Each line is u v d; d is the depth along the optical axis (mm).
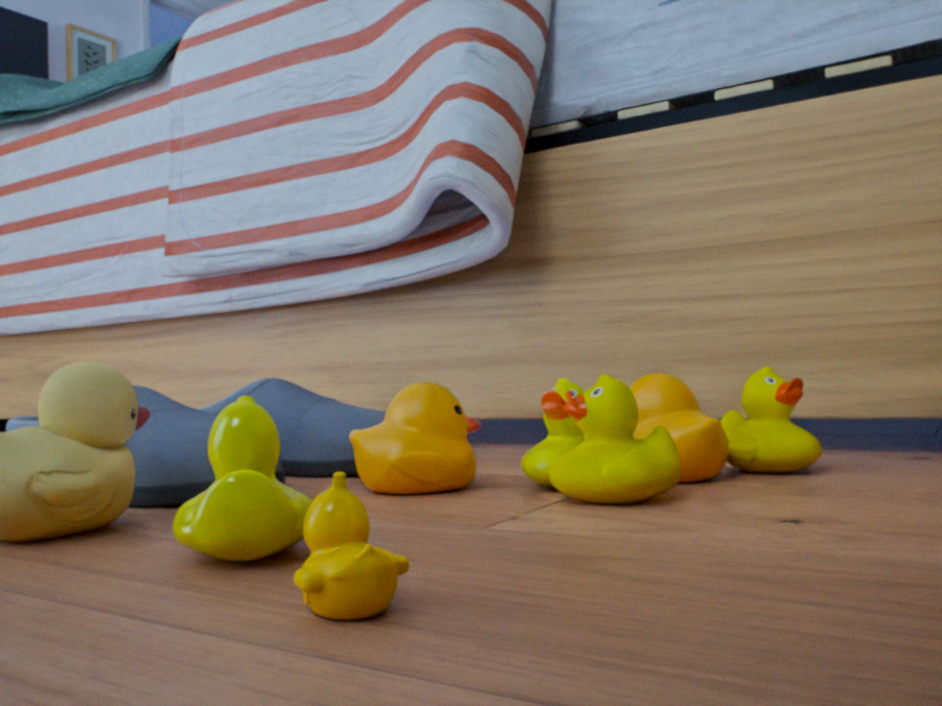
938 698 194
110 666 239
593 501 486
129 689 221
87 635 269
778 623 256
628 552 361
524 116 791
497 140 752
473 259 803
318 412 688
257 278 1000
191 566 365
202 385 1101
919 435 817
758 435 580
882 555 336
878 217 665
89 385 459
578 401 492
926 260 647
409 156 836
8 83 1381
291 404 697
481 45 784
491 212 740
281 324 1023
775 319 709
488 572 335
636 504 483
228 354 1074
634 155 776
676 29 796
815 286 691
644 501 493
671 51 798
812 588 293
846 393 679
